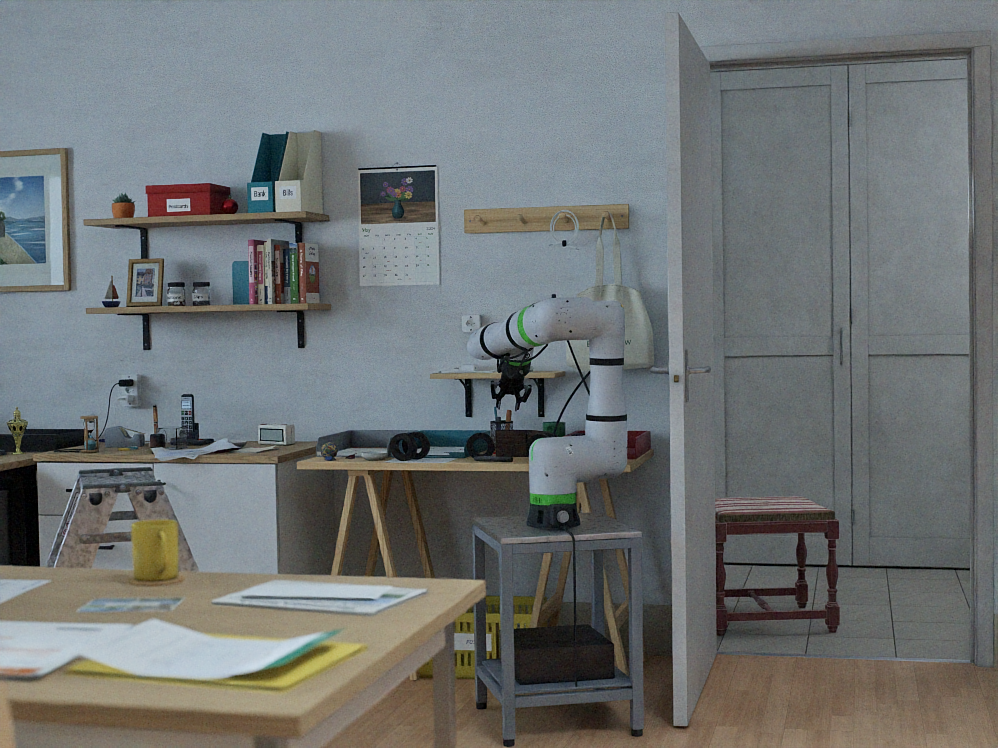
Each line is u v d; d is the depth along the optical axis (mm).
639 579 4067
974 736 4017
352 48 5239
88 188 5510
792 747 3952
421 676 4797
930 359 6582
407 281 5219
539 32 5074
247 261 5315
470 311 5173
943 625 5440
